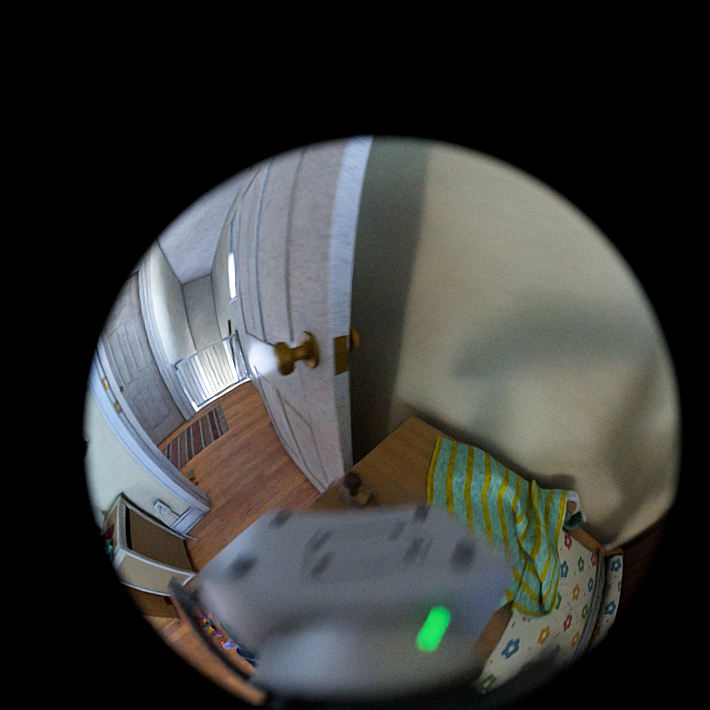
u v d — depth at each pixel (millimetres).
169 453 881
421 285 248
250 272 229
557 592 106
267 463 1086
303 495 974
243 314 436
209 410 1394
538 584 132
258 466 1055
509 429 301
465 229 124
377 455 318
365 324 385
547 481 278
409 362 377
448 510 249
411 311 297
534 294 137
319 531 51
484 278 174
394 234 191
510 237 92
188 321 1890
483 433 350
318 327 187
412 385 410
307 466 825
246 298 331
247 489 918
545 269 94
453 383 337
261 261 182
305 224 88
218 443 1119
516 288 151
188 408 1188
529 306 156
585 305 79
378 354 419
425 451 336
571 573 130
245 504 844
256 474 1009
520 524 212
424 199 101
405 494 269
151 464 304
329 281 134
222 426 1259
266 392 659
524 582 141
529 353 202
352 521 60
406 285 264
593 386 133
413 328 320
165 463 418
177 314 997
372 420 593
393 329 349
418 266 223
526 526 212
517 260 116
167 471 420
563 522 191
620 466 113
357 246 245
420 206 118
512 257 118
